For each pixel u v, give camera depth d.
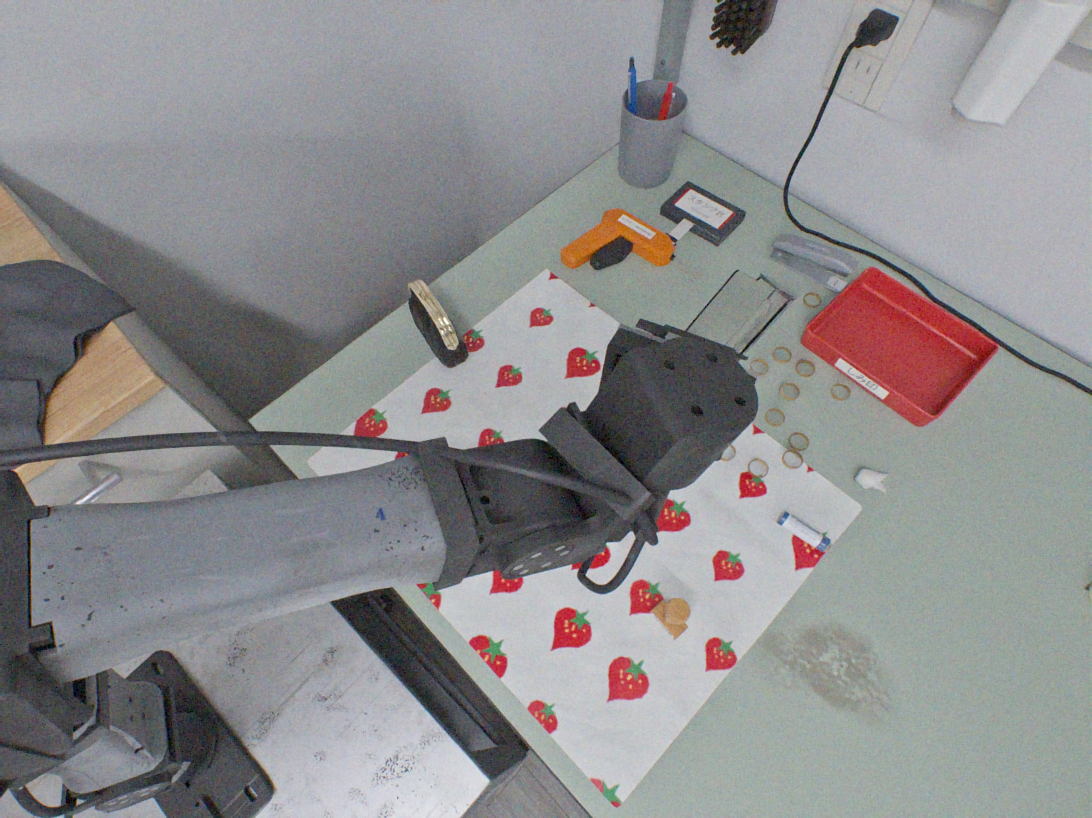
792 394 0.689
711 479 0.644
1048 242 0.651
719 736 0.536
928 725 0.534
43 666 0.221
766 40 0.730
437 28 1.157
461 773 0.555
